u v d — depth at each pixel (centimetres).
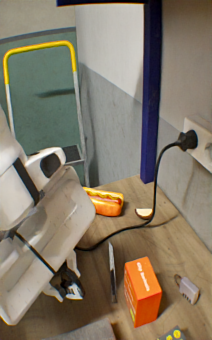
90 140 164.8
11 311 26.4
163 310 43.9
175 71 56.8
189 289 43.0
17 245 27.4
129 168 100.9
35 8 135.7
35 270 29.1
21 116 162.4
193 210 59.7
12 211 24.7
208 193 52.6
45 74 156.8
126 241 59.4
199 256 53.6
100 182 156.9
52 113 170.4
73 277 33.2
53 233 31.4
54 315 44.3
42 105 165.1
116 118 106.0
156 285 38.7
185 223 62.8
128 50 80.9
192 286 43.2
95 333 37.1
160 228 62.1
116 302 45.5
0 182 23.7
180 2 48.1
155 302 38.8
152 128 69.9
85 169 139.1
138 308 38.2
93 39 118.2
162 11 56.0
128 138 96.3
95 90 131.3
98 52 114.1
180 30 51.0
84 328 37.9
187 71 52.2
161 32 58.9
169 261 53.4
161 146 71.2
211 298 44.4
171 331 35.6
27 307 28.1
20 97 156.7
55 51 152.8
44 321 43.1
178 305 44.4
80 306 45.9
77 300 47.0
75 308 45.5
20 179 25.4
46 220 29.7
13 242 29.7
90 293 48.2
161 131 69.6
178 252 55.3
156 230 61.6
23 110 161.2
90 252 57.1
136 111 84.2
